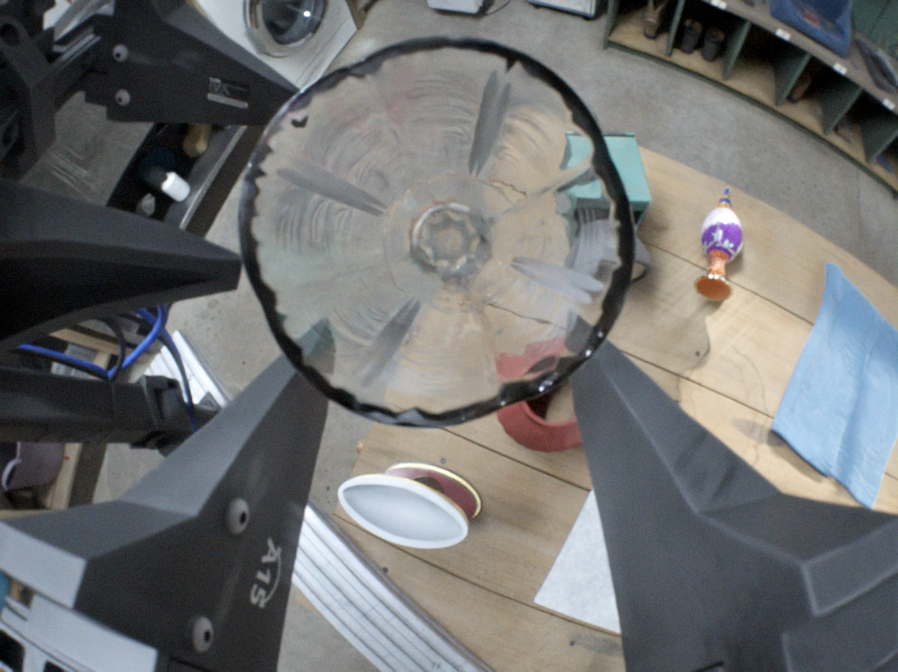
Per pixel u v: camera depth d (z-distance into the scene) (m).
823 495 0.405
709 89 1.405
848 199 1.203
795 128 1.305
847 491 0.395
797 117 1.235
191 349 0.571
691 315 0.493
